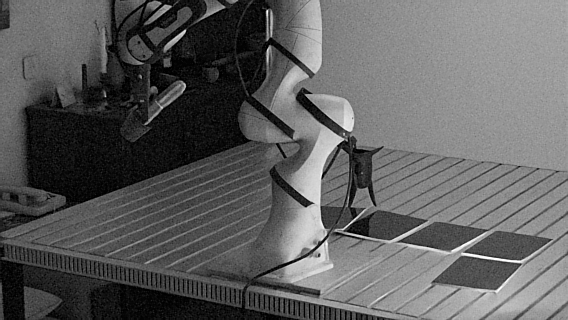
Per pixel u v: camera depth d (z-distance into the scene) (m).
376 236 3.299
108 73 5.424
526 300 2.879
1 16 4.976
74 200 5.140
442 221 3.450
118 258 3.165
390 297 2.896
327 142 2.984
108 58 5.439
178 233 3.354
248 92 2.985
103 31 5.004
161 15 3.233
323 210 3.523
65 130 5.088
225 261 3.101
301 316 2.897
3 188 4.869
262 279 2.971
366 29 4.173
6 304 3.393
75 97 5.324
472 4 3.978
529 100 3.951
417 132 4.158
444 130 4.110
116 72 5.424
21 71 5.137
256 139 3.006
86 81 5.191
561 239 3.301
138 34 3.260
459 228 3.370
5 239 3.334
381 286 2.965
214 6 3.197
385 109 4.198
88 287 4.204
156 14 3.328
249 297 2.960
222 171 3.954
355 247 3.239
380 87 4.191
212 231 3.369
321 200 3.645
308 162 2.989
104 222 3.453
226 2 3.193
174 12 3.209
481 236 3.322
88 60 5.482
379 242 3.277
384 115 4.204
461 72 4.041
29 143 5.225
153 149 5.153
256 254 2.999
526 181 3.836
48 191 5.193
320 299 2.893
